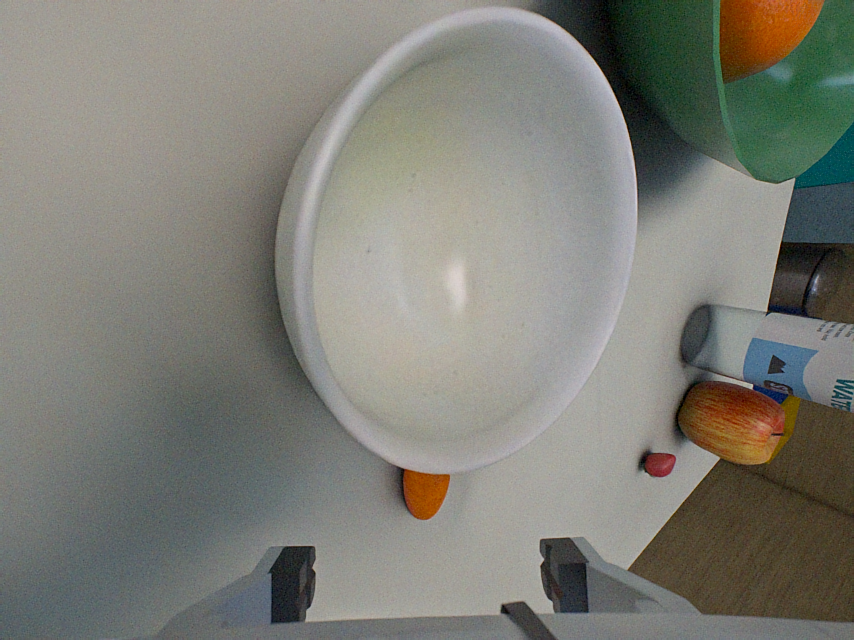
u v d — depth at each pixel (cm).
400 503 20.5
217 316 13.3
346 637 7.5
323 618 19.5
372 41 13.8
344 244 13.5
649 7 15.3
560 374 14.1
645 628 7.7
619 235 13.3
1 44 9.5
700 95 15.4
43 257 10.6
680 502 47.3
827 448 210.8
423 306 16.2
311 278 7.4
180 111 11.4
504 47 9.0
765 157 21.6
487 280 16.7
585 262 14.5
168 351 12.7
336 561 19.1
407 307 15.9
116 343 11.9
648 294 30.0
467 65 10.0
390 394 13.5
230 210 12.7
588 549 12.0
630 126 23.4
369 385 13.1
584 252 14.5
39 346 11.0
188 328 12.9
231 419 14.4
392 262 15.2
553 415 13.2
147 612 14.6
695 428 37.6
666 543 221.6
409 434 11.4
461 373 15.5
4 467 11.3
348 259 13.8
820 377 28.3
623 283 13.6
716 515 229.4
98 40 10.2
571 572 11.3
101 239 11.1
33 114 9.9
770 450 36.5
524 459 26.1
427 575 23.4
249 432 14.9
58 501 12.2
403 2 14.1
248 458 15.2
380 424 10.5
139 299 11.9
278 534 16.8
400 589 22.3
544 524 29.9
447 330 16.4
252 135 12.5
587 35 19.5
